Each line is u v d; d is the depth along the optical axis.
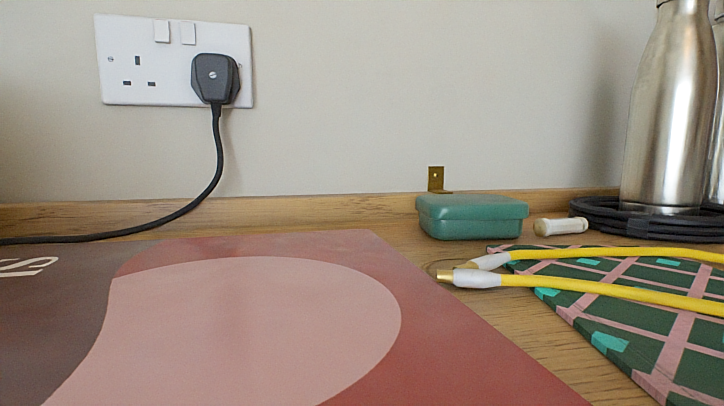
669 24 0.369
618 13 0.517
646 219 0.356
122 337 0.156
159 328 0.164
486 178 0.505
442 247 0.331
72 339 0.154
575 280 0.219
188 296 0.199
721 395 0.129
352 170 0.458
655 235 0.355
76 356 0.142
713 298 0.211
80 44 0.371
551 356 0.161
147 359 0.140
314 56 0.427
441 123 0.477
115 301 0.192
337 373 0.132
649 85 0.378
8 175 0.373
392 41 0.446
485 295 0.226
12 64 0.360
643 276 0.247
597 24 0.511
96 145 0.387
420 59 0.458
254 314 0.178
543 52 0.497
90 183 0.391
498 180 0.510
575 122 0.526
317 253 0.278
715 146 0.443
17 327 0.164
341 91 0.440
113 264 0.251
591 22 0.508
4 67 0.359
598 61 0.520
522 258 0.271
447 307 0.187
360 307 0.186
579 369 0.151
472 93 0.481
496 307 0.209
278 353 0.145
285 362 0.139
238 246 0.296
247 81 0.405
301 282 0.220
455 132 0.484
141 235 0.369
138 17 0.372
